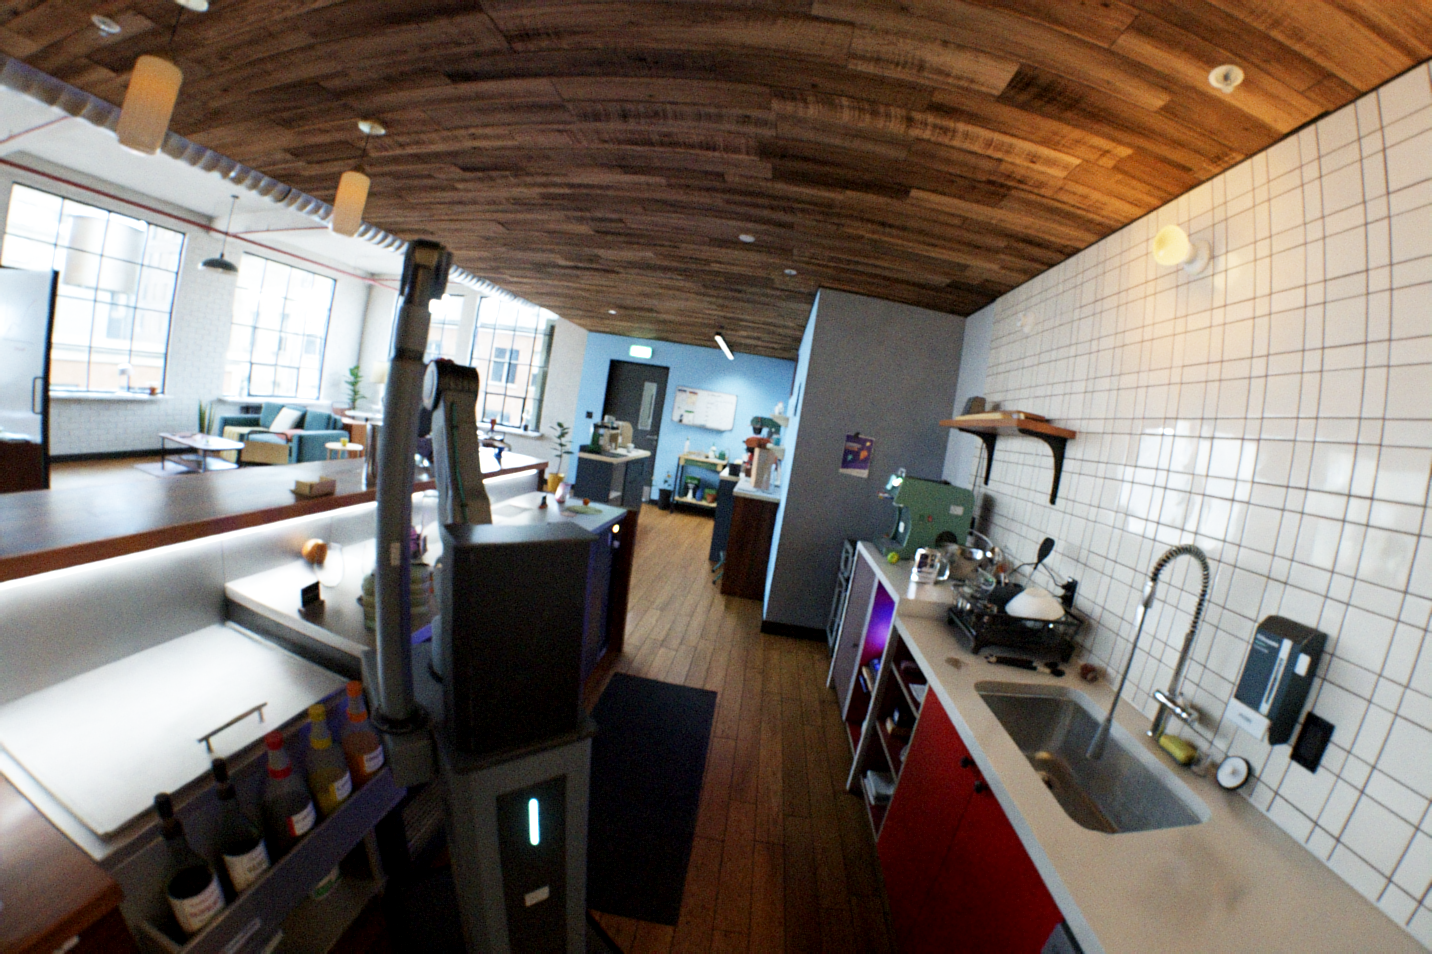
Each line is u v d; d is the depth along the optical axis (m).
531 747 0.639
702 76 1.285
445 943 0.755
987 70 1.025
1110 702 1.237
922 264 2.585
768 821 1.708
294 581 1.037
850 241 2.478
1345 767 0.544
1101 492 1.623
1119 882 0.571
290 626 0.888
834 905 1.321
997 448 2.605
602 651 2.734
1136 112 0.974
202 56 0.928
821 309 3.418
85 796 0.342
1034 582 1.990
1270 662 0.730
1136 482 1.430
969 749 1.044
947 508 2.497
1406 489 0.543
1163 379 1.341
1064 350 2.002
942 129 1.346
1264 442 0.920
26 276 1.275
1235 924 0.441
